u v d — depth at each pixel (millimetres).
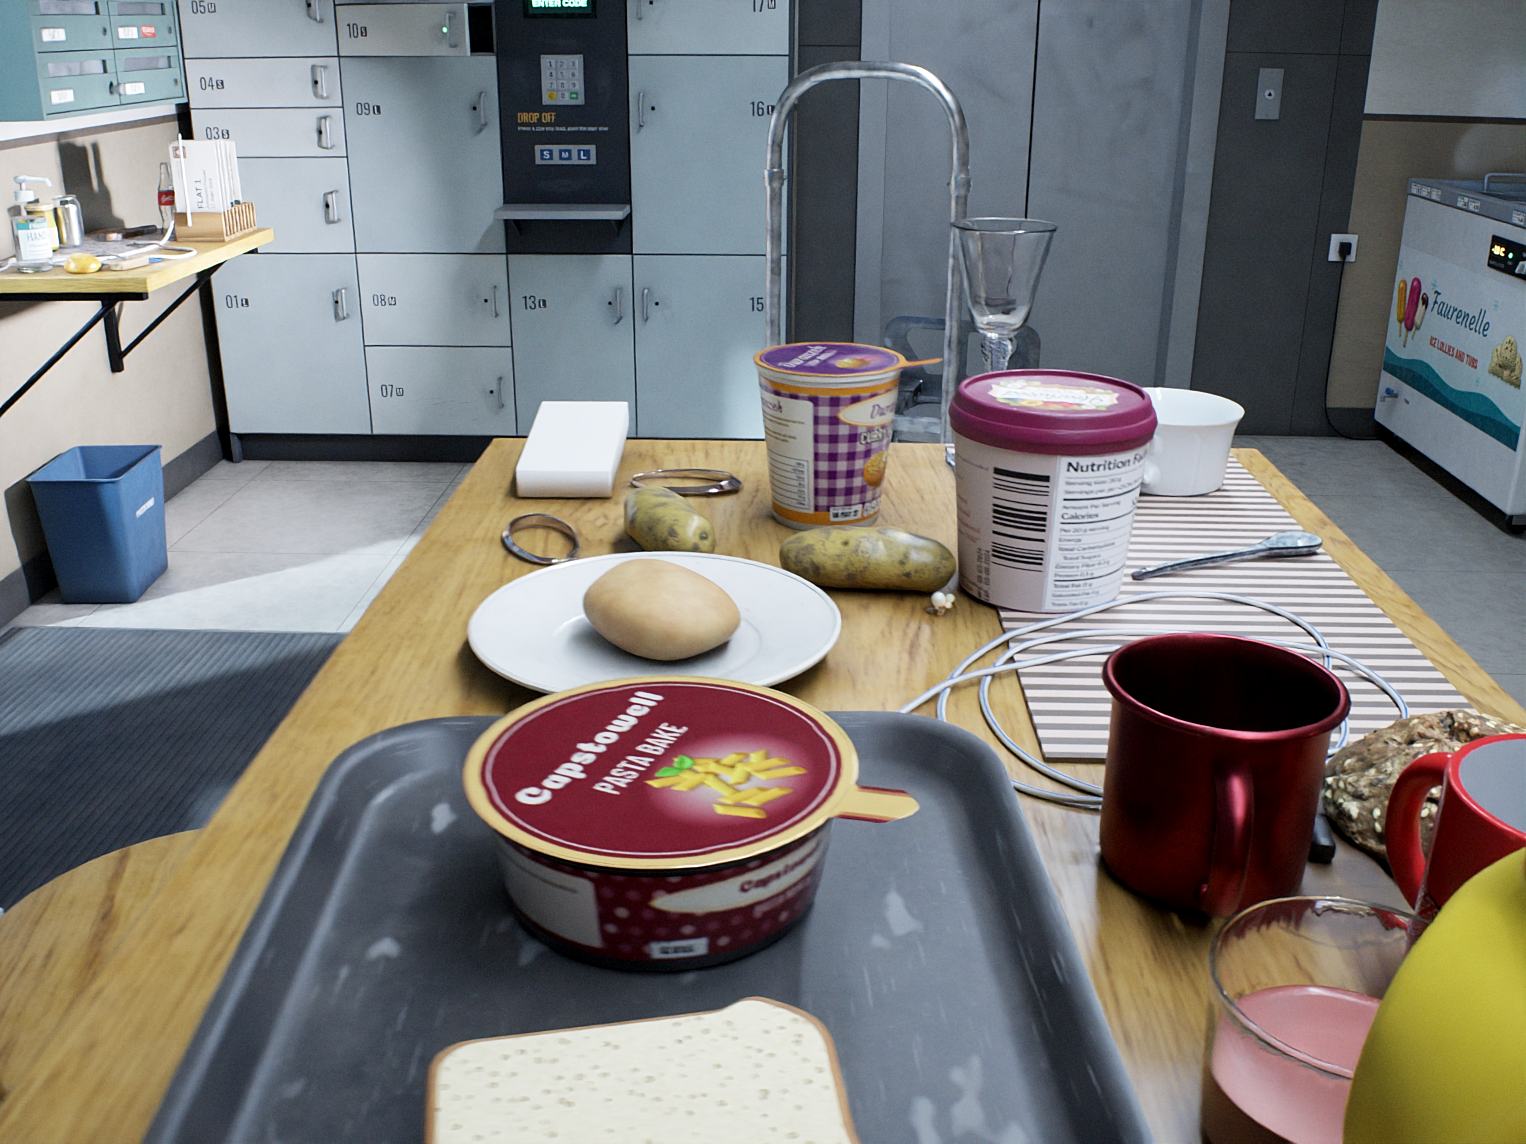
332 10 3775
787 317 4063
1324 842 544
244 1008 437
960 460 777
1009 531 759
